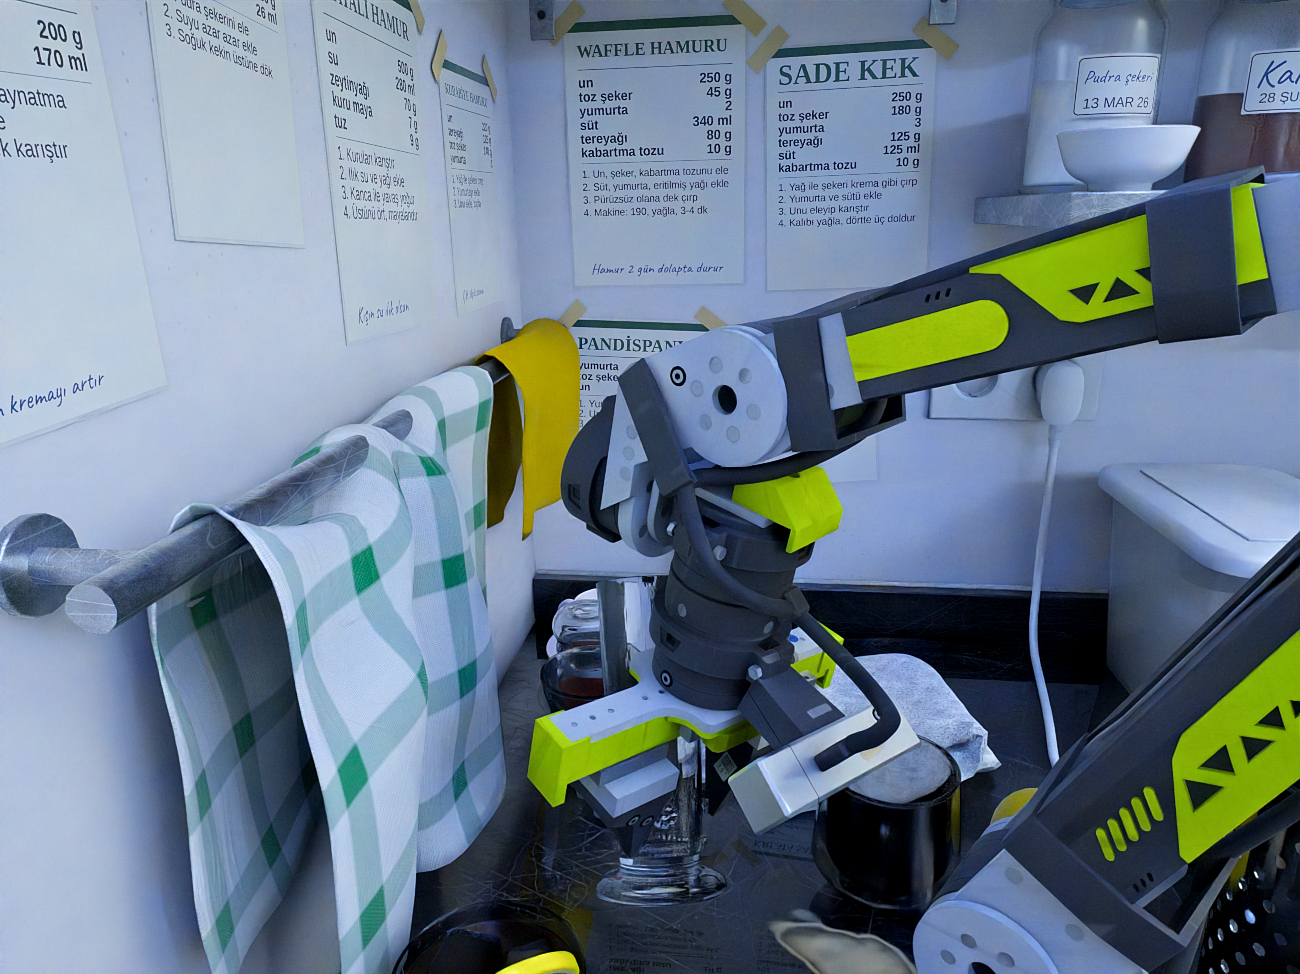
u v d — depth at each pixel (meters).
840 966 0.505
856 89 0.777
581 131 0.815
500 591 0.823
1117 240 0.248
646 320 0.858
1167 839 0.280
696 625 0.396
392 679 0.362
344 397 0.504
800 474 0.382
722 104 0.794
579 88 0.804
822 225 0.813
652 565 0.934
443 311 0.659
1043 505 0.833
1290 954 0.429
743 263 0.832
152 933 0.351
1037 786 0.661
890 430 0.862
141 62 0.334
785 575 0.390
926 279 0.357
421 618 0.445
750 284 0.838
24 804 0.288
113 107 0.319
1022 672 0.823
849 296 0.365
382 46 0.541
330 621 0.347
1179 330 0.243
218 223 0.382
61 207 0.296
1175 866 0.281
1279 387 0.808
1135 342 0.253
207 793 0.341
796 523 0.363
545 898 0.560
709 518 0.382
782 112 0.790
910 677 0.733
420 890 0.568
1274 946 0.435
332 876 0.503
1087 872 0.298
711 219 0.824
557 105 0.812
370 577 0.374
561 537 0.937
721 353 0.345
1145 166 0.562
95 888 0.320
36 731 0.292
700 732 0.404
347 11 0.495
